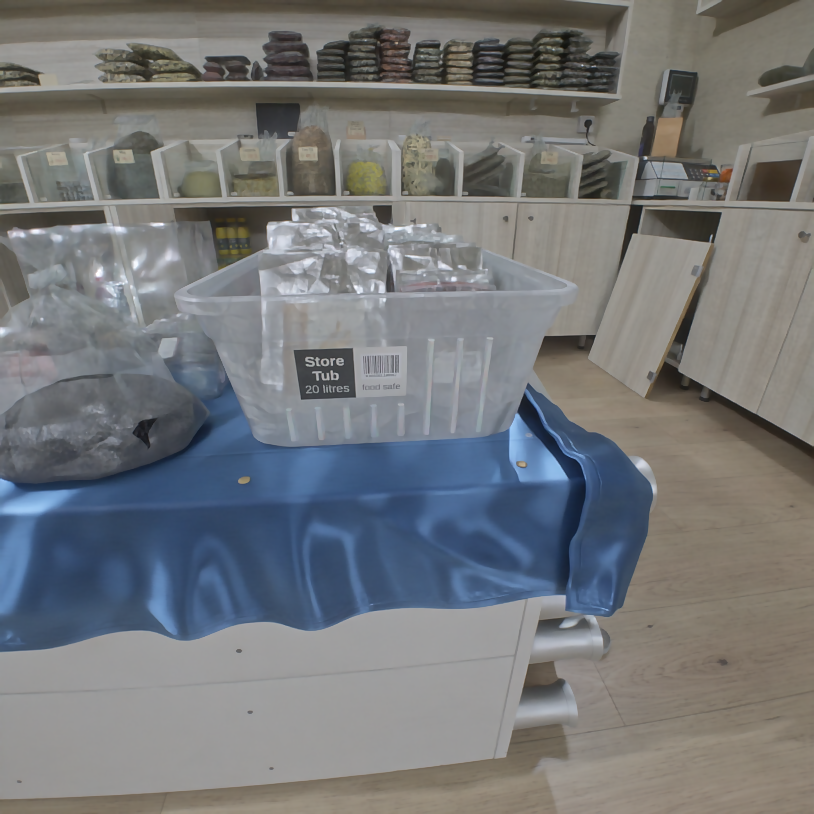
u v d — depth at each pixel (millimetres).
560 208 1849
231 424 451
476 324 343
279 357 346
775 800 519
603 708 638
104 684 423
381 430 400
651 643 736
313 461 387
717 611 792
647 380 1677
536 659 508
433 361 362
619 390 1764
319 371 357
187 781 525
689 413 1569
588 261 1966
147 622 372
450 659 461
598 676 685
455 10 1830
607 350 1961
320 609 377
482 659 467
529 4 1759
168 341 629
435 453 400
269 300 305
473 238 1868
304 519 345
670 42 1974
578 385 1811
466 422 405
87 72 1779
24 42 1701
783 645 722
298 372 355
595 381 1853
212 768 515
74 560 332
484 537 370
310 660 437
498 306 326
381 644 437
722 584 851
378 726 506
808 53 1461
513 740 600
